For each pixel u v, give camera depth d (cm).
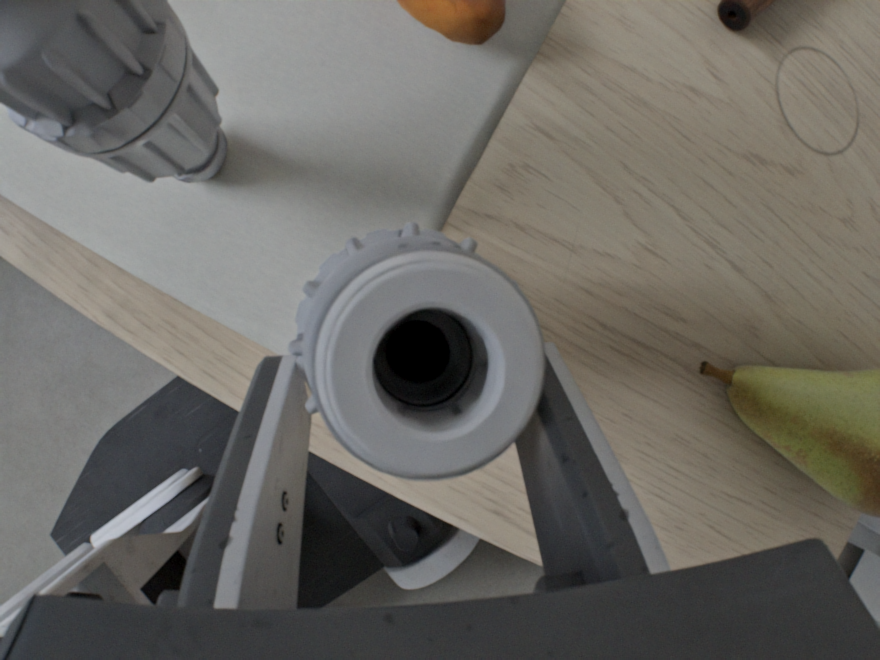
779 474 20.4
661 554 6.0
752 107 20.1
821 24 20.6
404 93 18.4
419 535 70.6
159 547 40.7
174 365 17.6
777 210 20.3
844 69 20.8
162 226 17.4
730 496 20.1
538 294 19.1
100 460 70.8
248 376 17.9
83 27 7.3
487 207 18.8
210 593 5.4
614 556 6.0
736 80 20.0
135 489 71.5
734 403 18.6
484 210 18.8
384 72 18.3
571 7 19.1
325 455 18.3
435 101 18.5
